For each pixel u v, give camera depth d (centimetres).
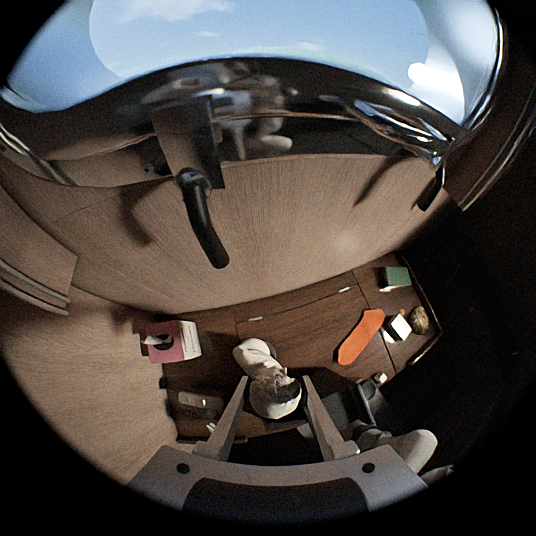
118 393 12.2
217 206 13.5
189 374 31.7
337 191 16.6
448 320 75.7
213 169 6.7
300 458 35.0
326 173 14.0
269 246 22.0
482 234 69.4
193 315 44.2
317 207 17.9
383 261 59.9
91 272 14.4
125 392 14.0
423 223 46.2
